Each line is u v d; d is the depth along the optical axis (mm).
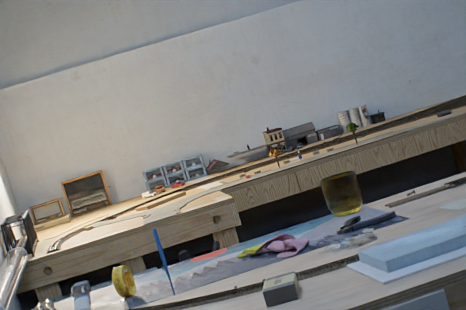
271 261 2147
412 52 4780
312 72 4725
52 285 3458
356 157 3896
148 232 3473
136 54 4628
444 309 1593
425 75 4790
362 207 2482
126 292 2192
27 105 4575
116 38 4637
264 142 4706
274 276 1989
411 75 4782
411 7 4774
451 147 4831
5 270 2934
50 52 4604
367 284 1697
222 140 4683
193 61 4659
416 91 4786
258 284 1934
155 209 3830
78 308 2066
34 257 3474
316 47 4725
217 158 4683
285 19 4705
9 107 4566
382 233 2091
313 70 4726
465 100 4400
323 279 1834
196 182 4452
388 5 4761
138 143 4638
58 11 4603
